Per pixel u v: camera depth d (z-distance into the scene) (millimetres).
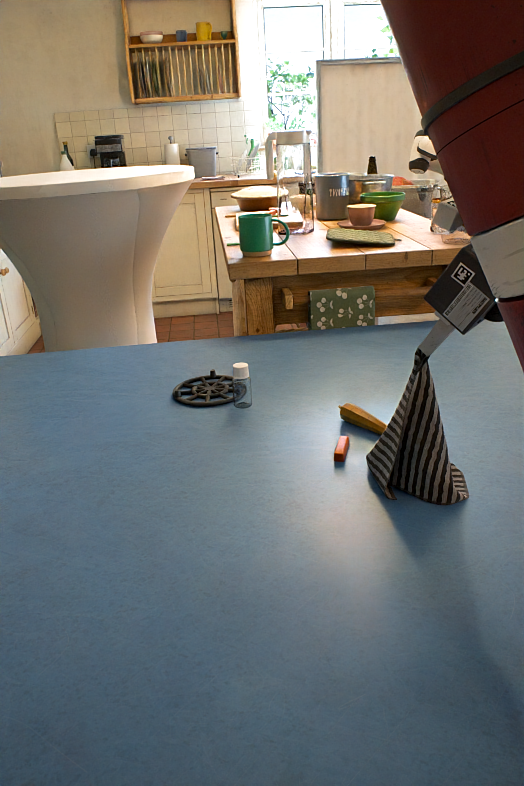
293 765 509
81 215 1842
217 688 585
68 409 1213
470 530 789
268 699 571
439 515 823
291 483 918
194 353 1478
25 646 646
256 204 2476
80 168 4533
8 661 628
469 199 266
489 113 238
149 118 4448
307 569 738
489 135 242
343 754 515
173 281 4351
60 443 1079
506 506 833
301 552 768
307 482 918
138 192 1875
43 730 551
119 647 639
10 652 639
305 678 591
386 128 3954
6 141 4423
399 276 1704
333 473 938
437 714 545
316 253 1635
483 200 258
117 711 567
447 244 1660
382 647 621
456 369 1296
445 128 260
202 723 551
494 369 1285
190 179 2066
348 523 819
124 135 4476
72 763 520
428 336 805
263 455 1001
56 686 596
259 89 4595
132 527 836
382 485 868
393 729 534
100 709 569
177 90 4403
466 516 818
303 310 1716
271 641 637
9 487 950
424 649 615
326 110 3865
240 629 654
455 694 564
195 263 4318
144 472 971
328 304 1627
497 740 518
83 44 4235
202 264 4317
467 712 545
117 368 1412
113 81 4342
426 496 852
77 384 1334
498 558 736
